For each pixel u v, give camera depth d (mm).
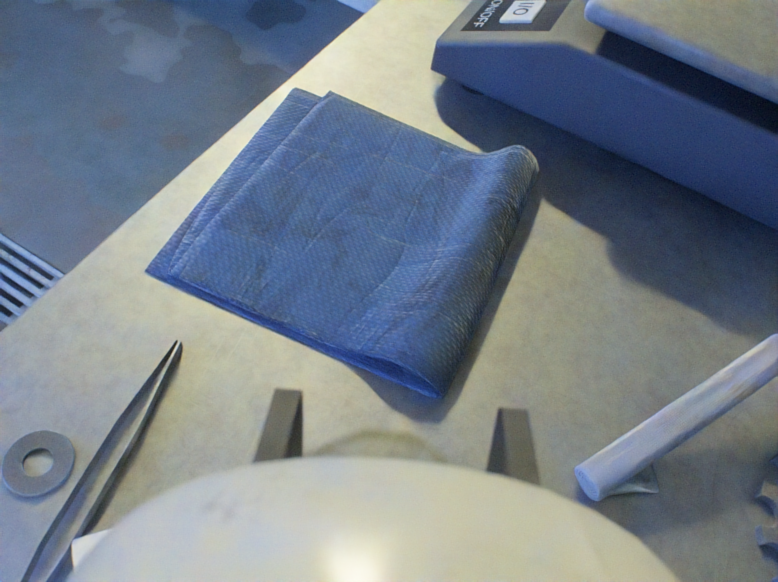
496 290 427
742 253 474
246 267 406
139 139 1641
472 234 416
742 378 364
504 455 92
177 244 412
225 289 396
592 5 425
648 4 429
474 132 508
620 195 491
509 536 60
